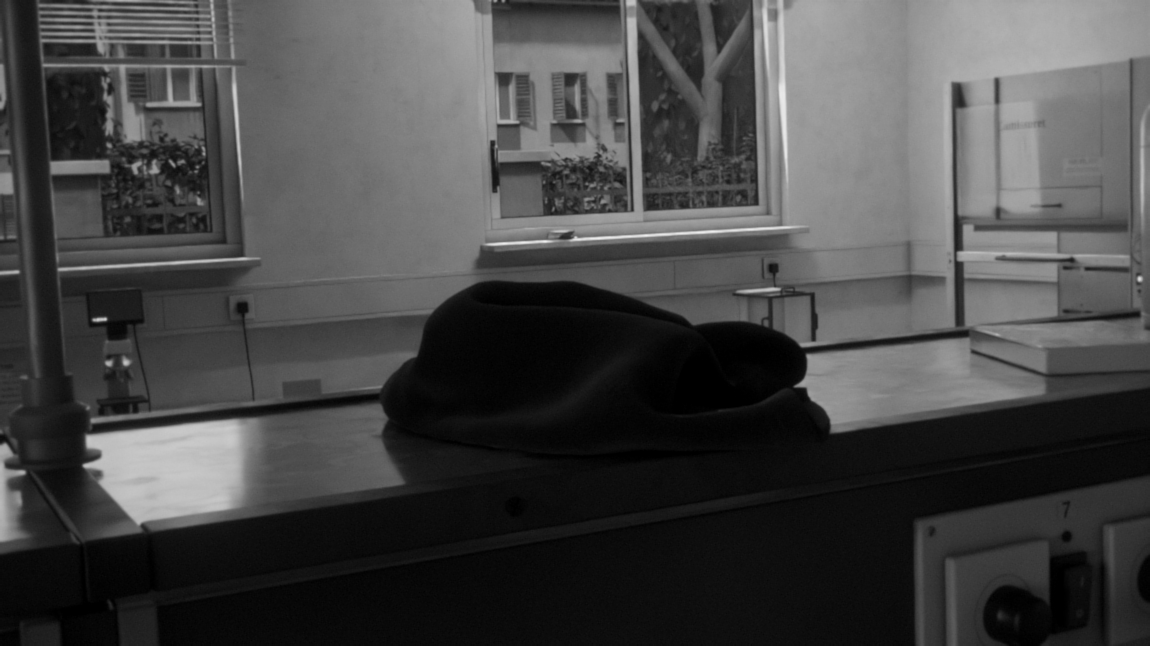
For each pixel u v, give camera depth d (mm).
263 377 4788
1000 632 858
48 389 696
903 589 858
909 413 752
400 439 757
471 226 5117
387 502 591
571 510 633
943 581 865
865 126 5943
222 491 638
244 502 612
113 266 4448
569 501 632
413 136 4989
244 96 4698
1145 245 1131
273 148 4755
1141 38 4929
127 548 540
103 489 634
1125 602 929
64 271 4350
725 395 753
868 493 840
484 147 5170
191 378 4674
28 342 697
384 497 593
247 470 686
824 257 5828
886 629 853
